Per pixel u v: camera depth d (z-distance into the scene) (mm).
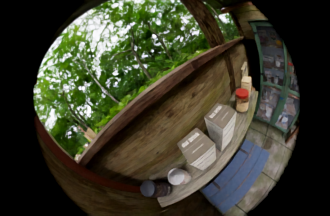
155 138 265
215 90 334
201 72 274
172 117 270
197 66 210
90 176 105
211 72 297
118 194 131
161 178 272
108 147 201
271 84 340
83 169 100
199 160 139
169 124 273
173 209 187
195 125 345
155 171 334
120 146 219
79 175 67
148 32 11259
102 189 100
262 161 238
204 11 164
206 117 197
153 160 304
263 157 257
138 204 138
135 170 270
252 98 282
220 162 207
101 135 148
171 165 312
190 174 233
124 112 163
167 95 242
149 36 12870
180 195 171
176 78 193
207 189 445
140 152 255
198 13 187
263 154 279
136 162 260
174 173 207
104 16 2042
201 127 370
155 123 250
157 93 184
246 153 471
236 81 458
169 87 193
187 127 313
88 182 78
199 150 141
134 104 168
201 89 293
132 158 248
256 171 224
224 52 294
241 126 249
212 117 185
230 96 445
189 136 184
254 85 886
